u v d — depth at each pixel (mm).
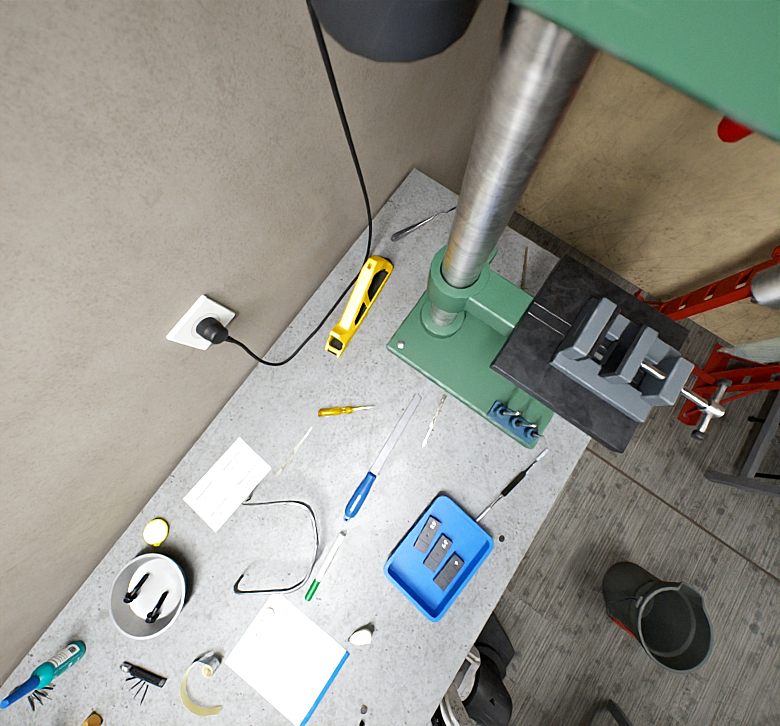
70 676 592
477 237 312
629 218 1392
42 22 205
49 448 393
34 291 286
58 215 269
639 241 1457
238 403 686
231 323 555
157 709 582
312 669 594
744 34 93
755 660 1372
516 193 252
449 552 628
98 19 225
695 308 1176
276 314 666
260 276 547
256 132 381
